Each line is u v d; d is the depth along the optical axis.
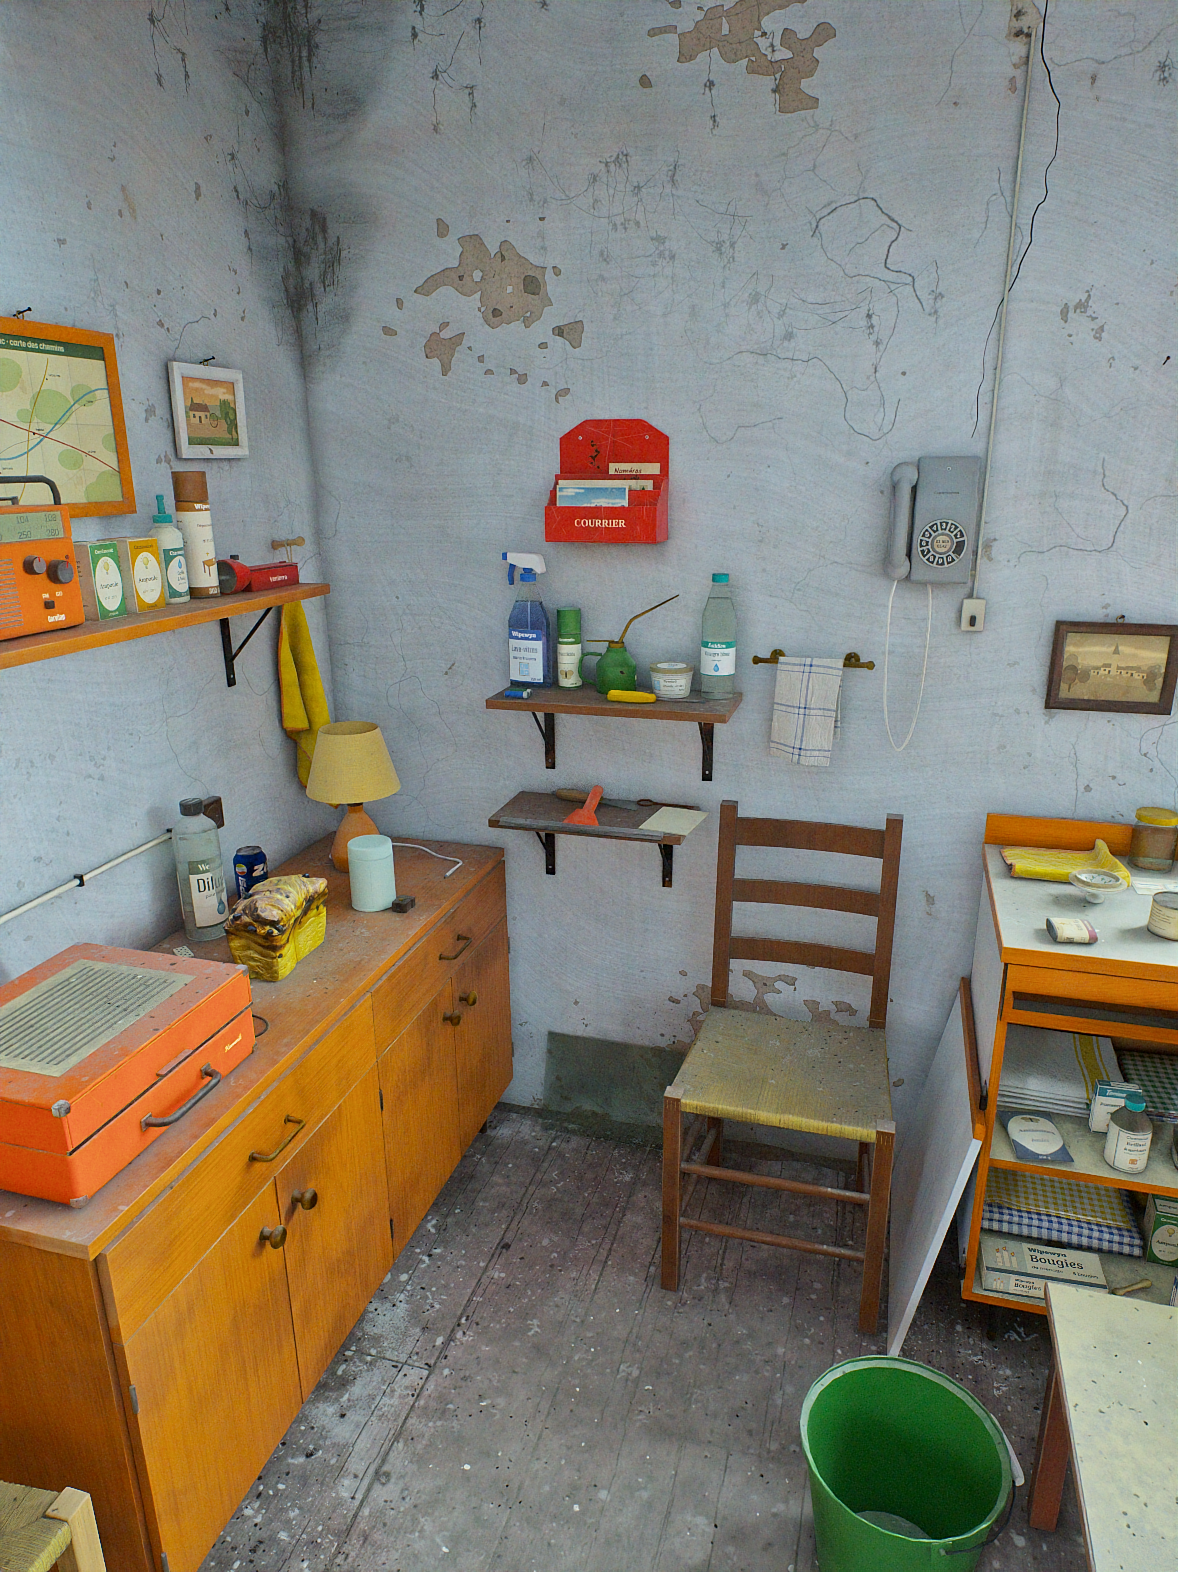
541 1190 2.336
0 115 1.440
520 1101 2.626
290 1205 1.559
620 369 2.027
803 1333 1.949
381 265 2.094
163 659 1.850
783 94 1.815
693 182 1.895
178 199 1.793
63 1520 1.152
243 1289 1.455
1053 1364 1.511
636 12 1.837
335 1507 1.630
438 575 2.261
